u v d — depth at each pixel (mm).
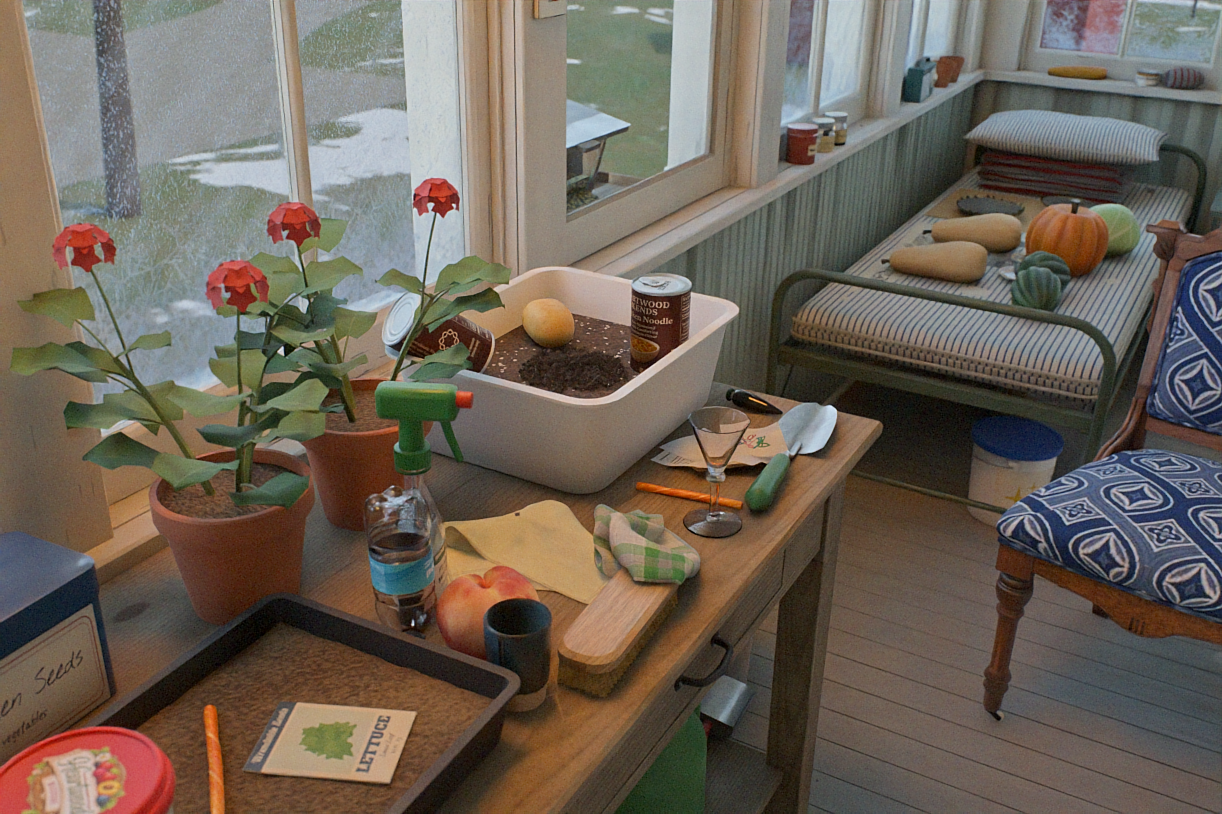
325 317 1296
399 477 1286
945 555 2711
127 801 725
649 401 1424
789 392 3117
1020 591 2040
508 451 1403
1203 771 2087
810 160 2787
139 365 1320
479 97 1723
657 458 1475
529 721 1028
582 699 1056
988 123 3707
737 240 2570
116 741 773
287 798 884
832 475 1446
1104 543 1903
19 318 1091
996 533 2804
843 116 2947
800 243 2928
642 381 1356
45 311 1067
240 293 955
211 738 926
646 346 1490
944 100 3692
